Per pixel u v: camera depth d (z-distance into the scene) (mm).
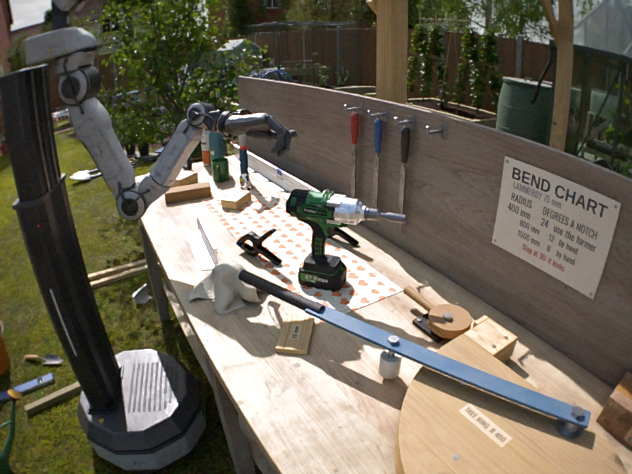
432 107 6988
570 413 581
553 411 592
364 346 921
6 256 3088
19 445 1431
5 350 1867
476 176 976
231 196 1630
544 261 848
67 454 1457
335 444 686
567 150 3687
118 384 1546
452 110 6829
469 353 794
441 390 711
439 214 1128
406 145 1129
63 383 1849
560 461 531
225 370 854
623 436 586
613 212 662
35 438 1489
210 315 1024
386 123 1218
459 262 1104
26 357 1957
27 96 914
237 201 1593
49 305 1174
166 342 2208
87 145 1081
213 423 1724
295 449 677
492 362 765
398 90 1246
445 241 1133
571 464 520
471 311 1019
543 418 621
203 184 1748
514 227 905
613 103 2866
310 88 1531
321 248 1096
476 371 702
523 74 6134
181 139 1120
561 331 841
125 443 1341
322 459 657
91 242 3297
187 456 1550
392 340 781
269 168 1880
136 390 1540
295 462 652
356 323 842
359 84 10198
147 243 2138
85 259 3037
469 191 1010
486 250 1007
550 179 784
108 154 1103
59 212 1169
